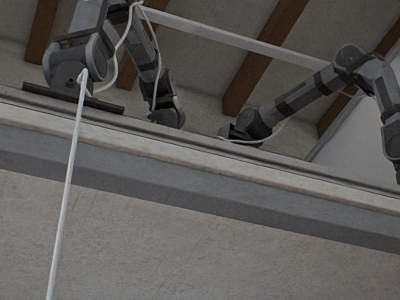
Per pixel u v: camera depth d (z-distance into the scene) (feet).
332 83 4.538
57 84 2.900
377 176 6.307
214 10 10.790
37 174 2.678
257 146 4.897
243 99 11.791
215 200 2.821
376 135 6.498
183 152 2.849
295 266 3.528
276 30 10.561
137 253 3.421
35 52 10.916
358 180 3.215
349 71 4.299
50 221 3.186
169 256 3.445
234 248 3.383
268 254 3.430
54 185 2.960
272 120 4.807
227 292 3.757
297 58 6.593
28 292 3.753
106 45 3.328
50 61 3.187
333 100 12.438
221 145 3.017
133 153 2.785
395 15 10.875
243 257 3.454
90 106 2.868
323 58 11.612
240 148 3.051
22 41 11.298
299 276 3.613
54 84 2.904
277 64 11.722
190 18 10.917
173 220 3.181
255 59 11.059
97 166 2.672
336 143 7.266
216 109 12.141
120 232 3.264
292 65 11.741
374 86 4.171
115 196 3.026
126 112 11.242
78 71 2.982
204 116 11.905
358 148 6.778
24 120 2.639
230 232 3.265
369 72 4.228
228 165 2.900
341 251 3.408
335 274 3.596
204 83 12.085
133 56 4.431
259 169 2.955
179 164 2.843
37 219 3.173
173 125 4.664
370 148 6.550
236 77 11.807
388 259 3.472
